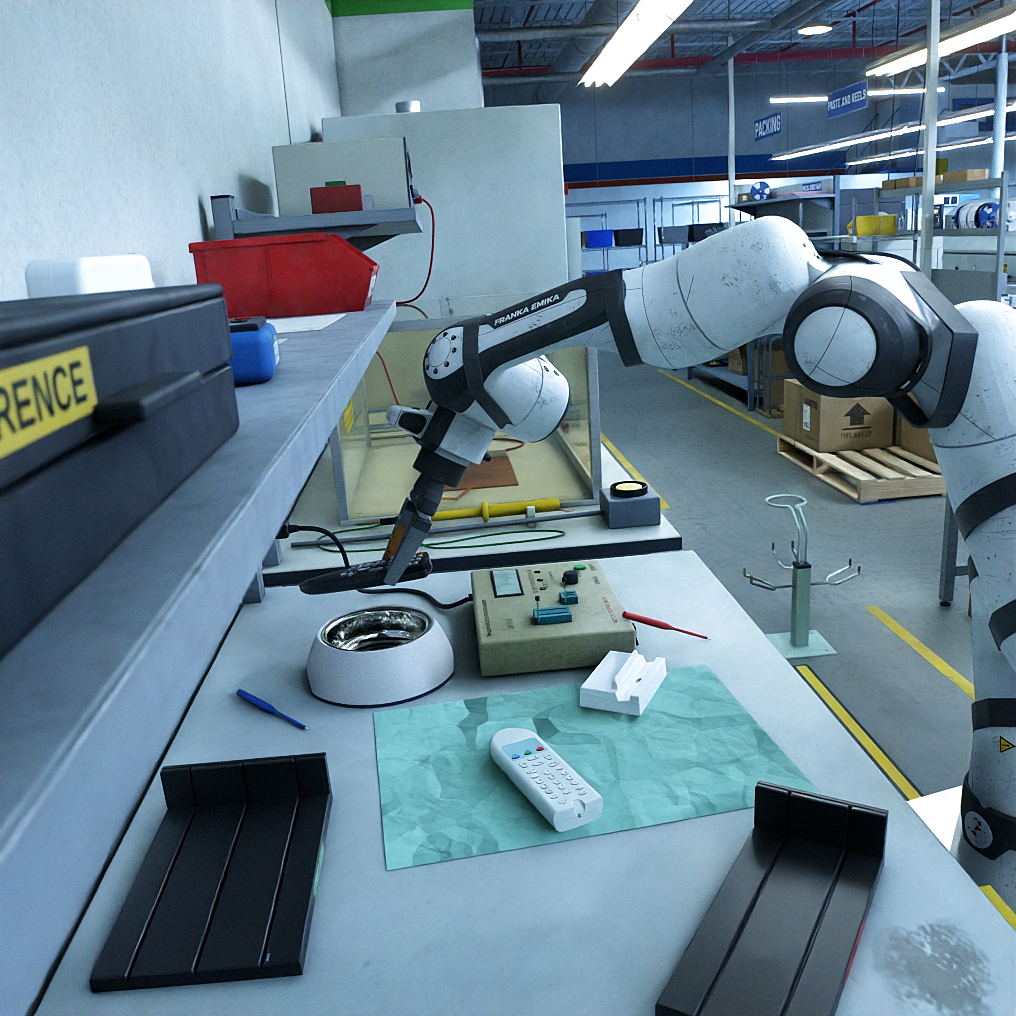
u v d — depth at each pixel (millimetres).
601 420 7334
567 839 829
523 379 1000
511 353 931
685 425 6937
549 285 3173
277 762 890
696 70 9143
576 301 895
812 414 5351
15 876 117
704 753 952
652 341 884
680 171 22424
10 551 177
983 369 739
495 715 1060
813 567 3906
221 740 1044
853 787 875
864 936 686
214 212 1461
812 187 7315
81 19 984
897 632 3231
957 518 817
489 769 951
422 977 680
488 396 966
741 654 1171
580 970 677
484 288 3158
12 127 800
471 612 1366
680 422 7058
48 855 127
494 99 21623
